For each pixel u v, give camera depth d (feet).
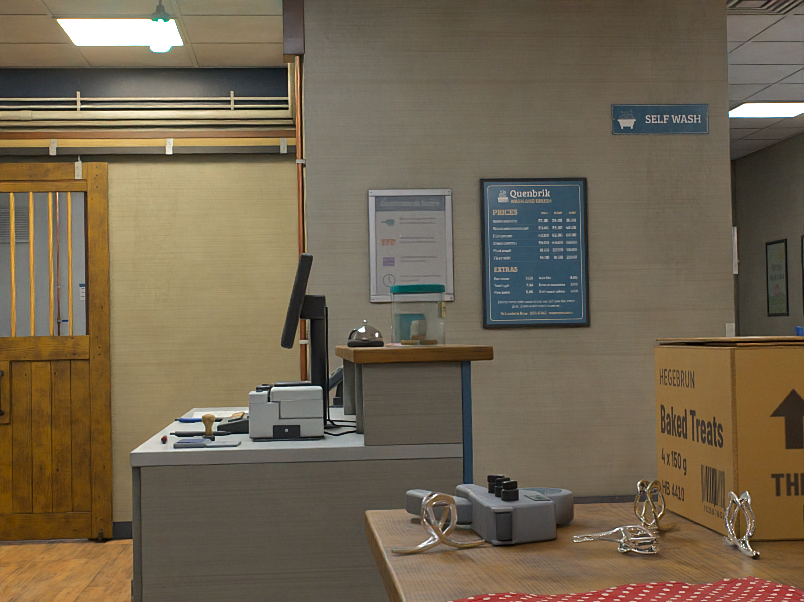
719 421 4.715
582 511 5.427
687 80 18.444
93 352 24.539
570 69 18.313
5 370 24.399
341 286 17.965
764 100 30.066
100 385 24.531
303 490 8.878
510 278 18.109
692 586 3.728
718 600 3.551
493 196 18.123
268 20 21.564
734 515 4.344
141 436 24.829
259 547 8.843
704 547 4.471
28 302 38.447
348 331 17.955
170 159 25.027
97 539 24.637
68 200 24.618
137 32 22.028
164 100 25.051
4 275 38.415
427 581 3.950
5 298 38.397
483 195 18.114
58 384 24.505
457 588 3.832
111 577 20.750
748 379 4.579
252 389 25.024
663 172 18.377
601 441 18.193
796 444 4.586
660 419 5.471
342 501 8.897
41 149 24.568
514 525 4.603
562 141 18.274
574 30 18.334
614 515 5.291
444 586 3.866
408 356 8.896
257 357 25.049
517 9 18.278
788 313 36.123
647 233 18.333
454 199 18.127
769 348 4.590
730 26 22.669
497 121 18.208
